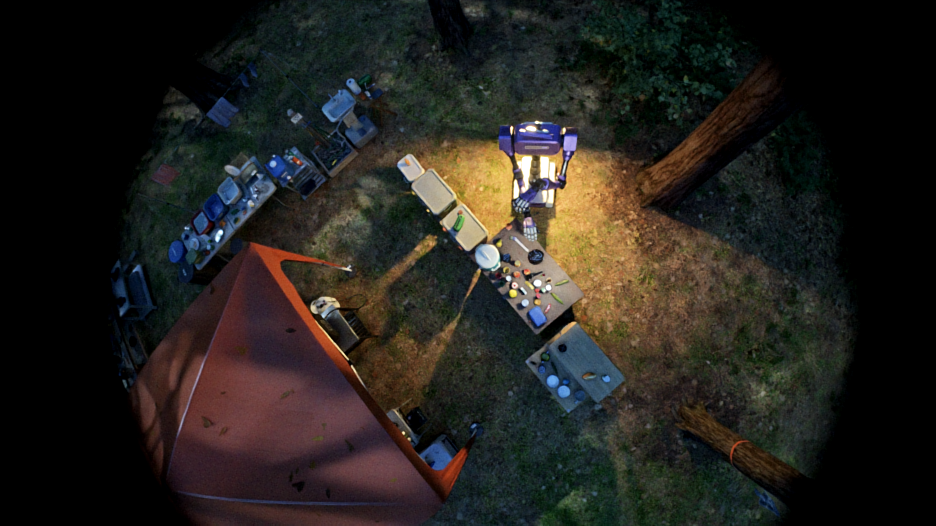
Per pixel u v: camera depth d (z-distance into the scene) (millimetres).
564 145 3448
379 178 5207
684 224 4624
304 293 5202
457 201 4934
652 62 4353
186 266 4714
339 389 2812
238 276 2935
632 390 4532
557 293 3910
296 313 2928
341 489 2553
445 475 3038
